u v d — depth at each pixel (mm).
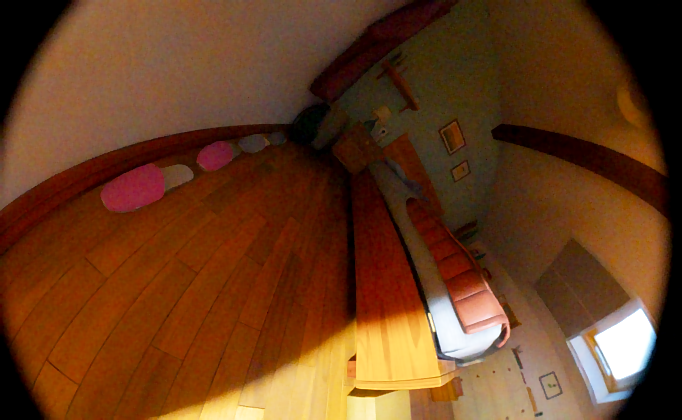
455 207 2012
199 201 345
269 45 276
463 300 316
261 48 268
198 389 149
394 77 1092
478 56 769
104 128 99
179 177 306
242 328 281
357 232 907
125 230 173
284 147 963
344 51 588
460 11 511
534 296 1053
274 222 546
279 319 364
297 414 230
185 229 286
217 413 142
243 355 248
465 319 280
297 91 700
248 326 296
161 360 135
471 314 277
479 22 514
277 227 545
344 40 478
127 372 83
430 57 941
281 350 315
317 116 992
